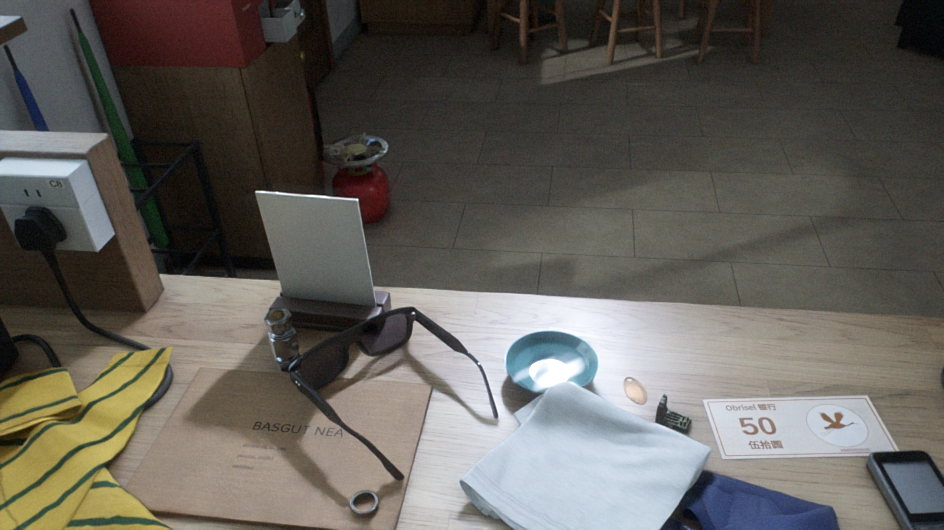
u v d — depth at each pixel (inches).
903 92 134.34
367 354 29.68
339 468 25.63
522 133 127.55
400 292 33.73
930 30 143.59
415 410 27.64
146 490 25.22
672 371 28.97
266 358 30.56
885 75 140.75
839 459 25.27
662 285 92.17
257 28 83.49
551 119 131.50
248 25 81.27
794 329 30.62
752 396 27.75
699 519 23.22
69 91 77.31
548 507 23.96
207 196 89.10
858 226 100.71
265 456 26.19
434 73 151.05
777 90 137.34
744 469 25.11
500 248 100.10
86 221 29.00
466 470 25.56
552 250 99.21
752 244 98.39
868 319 30.92
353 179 102.99
